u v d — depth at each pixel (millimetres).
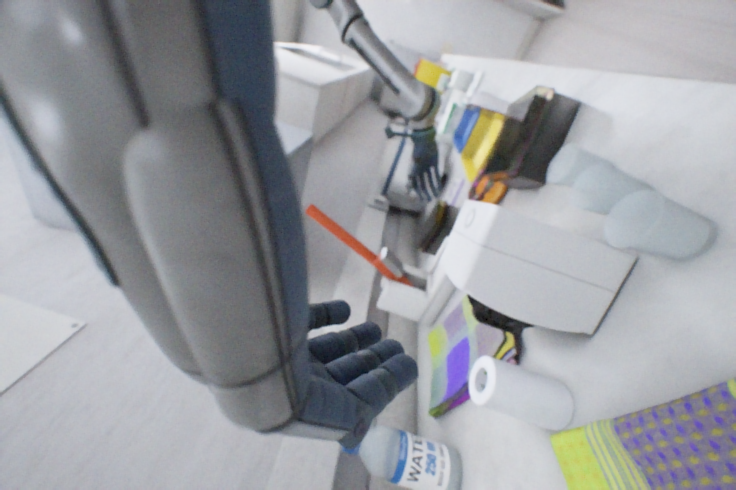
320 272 872
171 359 68
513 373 270
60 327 549
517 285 262
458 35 3402
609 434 209
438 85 1783
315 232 1025
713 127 230
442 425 481
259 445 495
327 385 82
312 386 75
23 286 592
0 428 423
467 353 459
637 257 254
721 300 190
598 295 259
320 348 137
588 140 369
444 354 533
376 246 971
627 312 247
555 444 242
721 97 232
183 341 61
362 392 97
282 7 3109
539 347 330
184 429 483
